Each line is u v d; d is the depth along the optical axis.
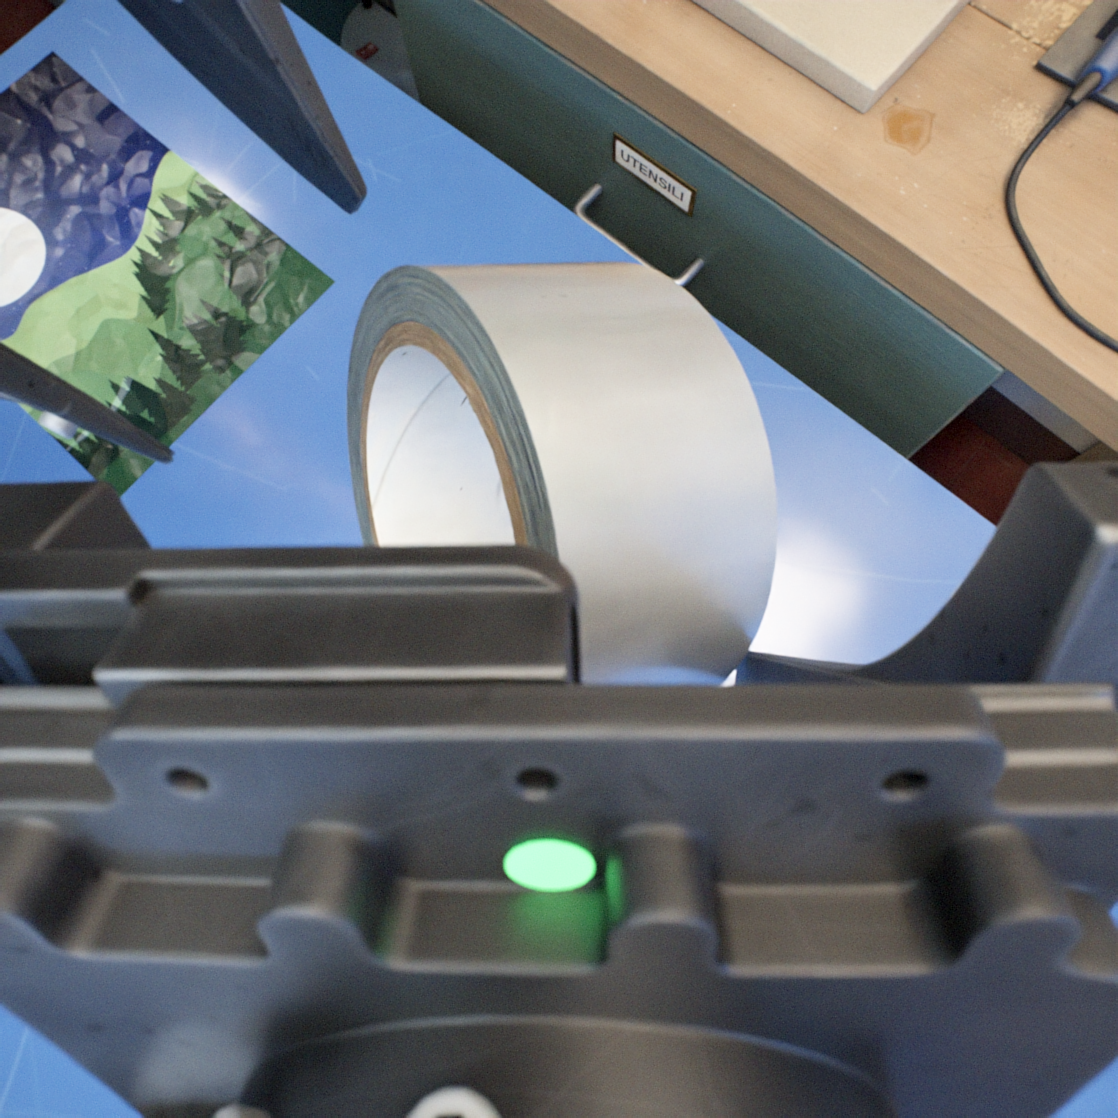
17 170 0.563
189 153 0.562
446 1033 0.050
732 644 0.154
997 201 0.467
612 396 0.128
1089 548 0.054
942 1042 0.051
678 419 0.133
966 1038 0.051
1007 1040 0.051
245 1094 0.059
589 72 0.539
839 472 0.496
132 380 0.526
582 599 0.125
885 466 0.495
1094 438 1.161
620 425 0.127
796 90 0.487
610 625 0.130
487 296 0.131
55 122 0.570
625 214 0.652
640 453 0.128
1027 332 0.449
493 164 0.550
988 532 0.485
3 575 0.052
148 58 0.580
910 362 0.546
